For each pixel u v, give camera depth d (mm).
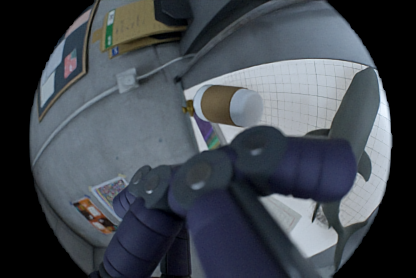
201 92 165
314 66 54
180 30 275
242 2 101
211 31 244
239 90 119
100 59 263
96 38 127
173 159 611
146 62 395
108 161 439
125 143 467
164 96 493
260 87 126
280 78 95
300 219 114
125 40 196
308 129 87
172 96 510
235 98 116
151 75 431
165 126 540
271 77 105
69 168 290
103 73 305
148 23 202
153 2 142
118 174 480
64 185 256
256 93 114
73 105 252
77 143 314
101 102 349
